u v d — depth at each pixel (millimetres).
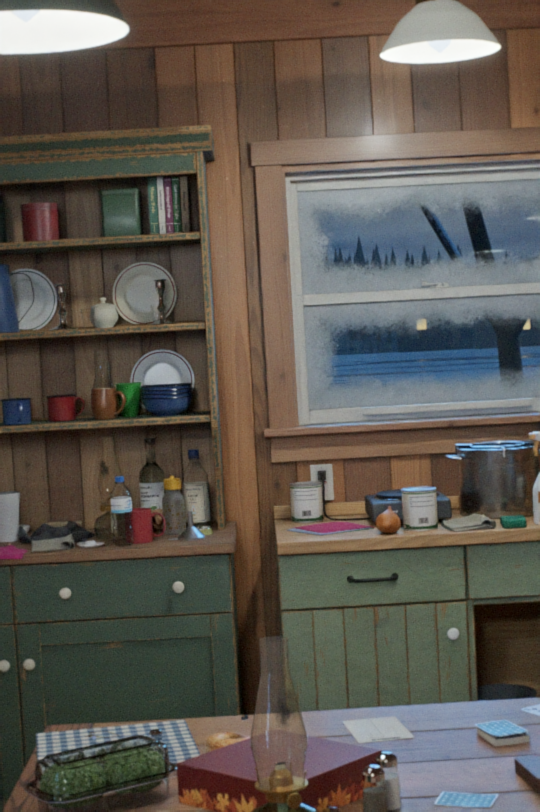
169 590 4262
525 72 4677
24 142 4348
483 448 4667
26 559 4241
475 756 2448
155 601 4263
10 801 2340
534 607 4748
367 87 4674
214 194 4687
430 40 3586
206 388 4704
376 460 4738
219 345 4713
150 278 4677
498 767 2379
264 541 4749
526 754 2442
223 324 4710
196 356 4698
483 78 4676
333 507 4724
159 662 4281
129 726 2754
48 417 4553
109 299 4686
